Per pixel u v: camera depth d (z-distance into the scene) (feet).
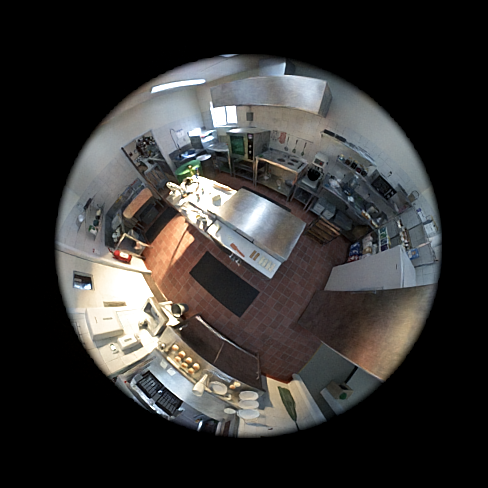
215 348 3.123
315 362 3.580
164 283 5.748
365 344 0.991
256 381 2.036
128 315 2.030
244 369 2.542
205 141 6.669
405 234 1.581
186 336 2.777
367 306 1.720
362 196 4.412
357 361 0.818
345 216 6.265
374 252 3.804
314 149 4.464
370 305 1.633
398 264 1.375
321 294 4.618
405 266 1.173
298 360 3.831
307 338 4.401
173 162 7.243
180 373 1.406
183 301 5.384
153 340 2.113
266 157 5.764
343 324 2.159
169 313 4.274
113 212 4.583
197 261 6.305
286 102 1.678
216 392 1.407
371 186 2.922
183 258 6.382
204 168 7.842
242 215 3.400
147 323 2.457
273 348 4.329
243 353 3.652
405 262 1.218
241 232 3.407
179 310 4.985
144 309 2.741
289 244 3.013
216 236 3.657
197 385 1.182
